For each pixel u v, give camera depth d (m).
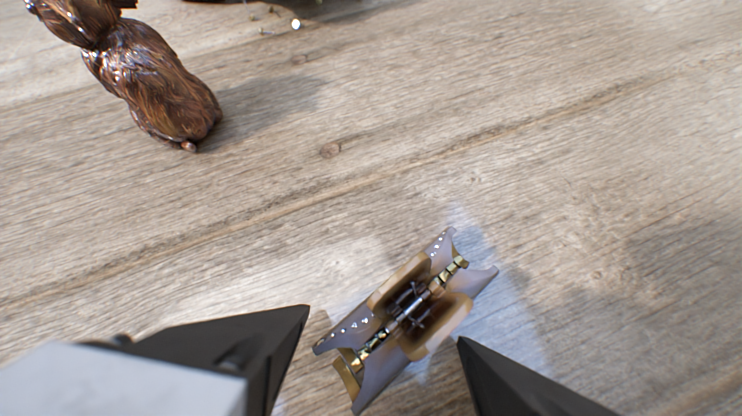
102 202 0.170
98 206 0.169
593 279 0.136
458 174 0.167
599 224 0.148
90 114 0.206
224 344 0.067
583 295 0.133
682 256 0.139
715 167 0.160
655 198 0.154
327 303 0.137
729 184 0.155
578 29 0.223
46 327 0.138
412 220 0.155
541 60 0.209
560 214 0.152
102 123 0.201
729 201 0.151
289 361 0.094
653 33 0.216
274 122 0.193
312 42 0.232
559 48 0.214
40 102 0.215
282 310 0.103
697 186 0.156
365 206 0.160
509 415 0.073
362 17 0.245
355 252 0.148
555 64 0.206
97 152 0.189
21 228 0.165
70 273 0.151
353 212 0.159
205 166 0.179
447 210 0.157
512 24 0.230
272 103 0.202
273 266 0.147
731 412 0.111
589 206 0.153
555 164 0.167
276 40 0.236
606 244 0.143
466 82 0.202
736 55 0.201
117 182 0.177
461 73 0.206
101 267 0.151
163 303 0.141
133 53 0.136
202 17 0.257
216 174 0.176
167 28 0.252
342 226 0.155
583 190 0.158
